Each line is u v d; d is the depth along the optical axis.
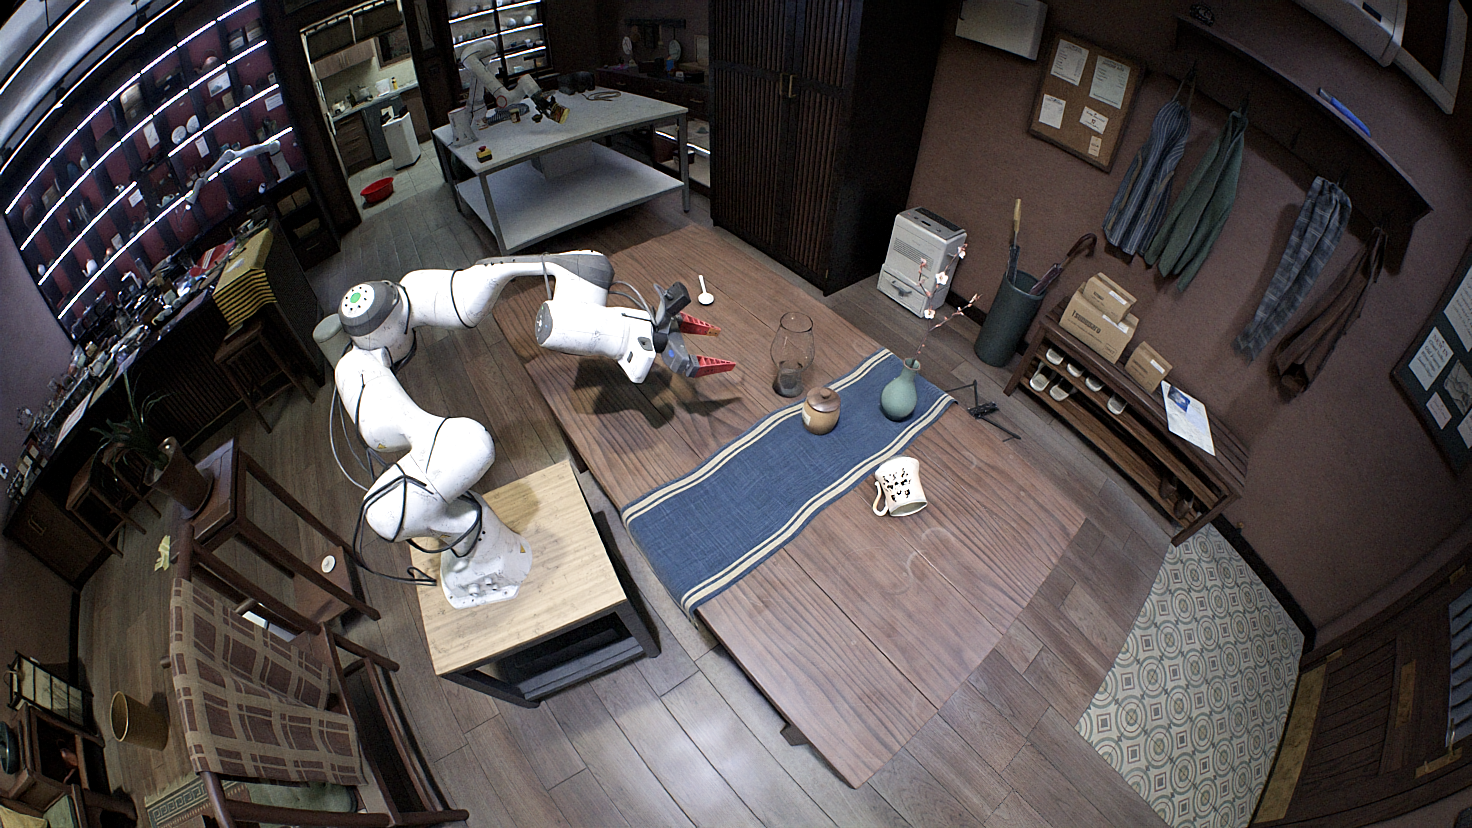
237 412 1.911
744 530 0.837
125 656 0.892
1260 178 0.861
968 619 0.731
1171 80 0.954
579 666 1.203
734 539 0.826
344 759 0.647
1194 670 1.202
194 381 1.589
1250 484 1.368
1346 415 0.844
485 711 1.215
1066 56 1.232
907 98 1.790
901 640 0.714
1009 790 1.066
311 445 1.813
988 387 2.102
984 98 1.658
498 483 1.735
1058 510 0.859
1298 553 1.171
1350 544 0.887
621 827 1.037
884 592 0.766
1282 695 1.008
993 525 0.842
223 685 0.434
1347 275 0.639
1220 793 0.849
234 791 0.778
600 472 0.906
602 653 1.231
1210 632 1.286
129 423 0.489
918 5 1.409
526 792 1.073
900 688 0.664
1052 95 1.393
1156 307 1.519
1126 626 1.363
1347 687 0.652
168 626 1.097
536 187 2.927
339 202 3.096
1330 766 0.491
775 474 0.910
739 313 1.206
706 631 1.426
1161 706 1.145
